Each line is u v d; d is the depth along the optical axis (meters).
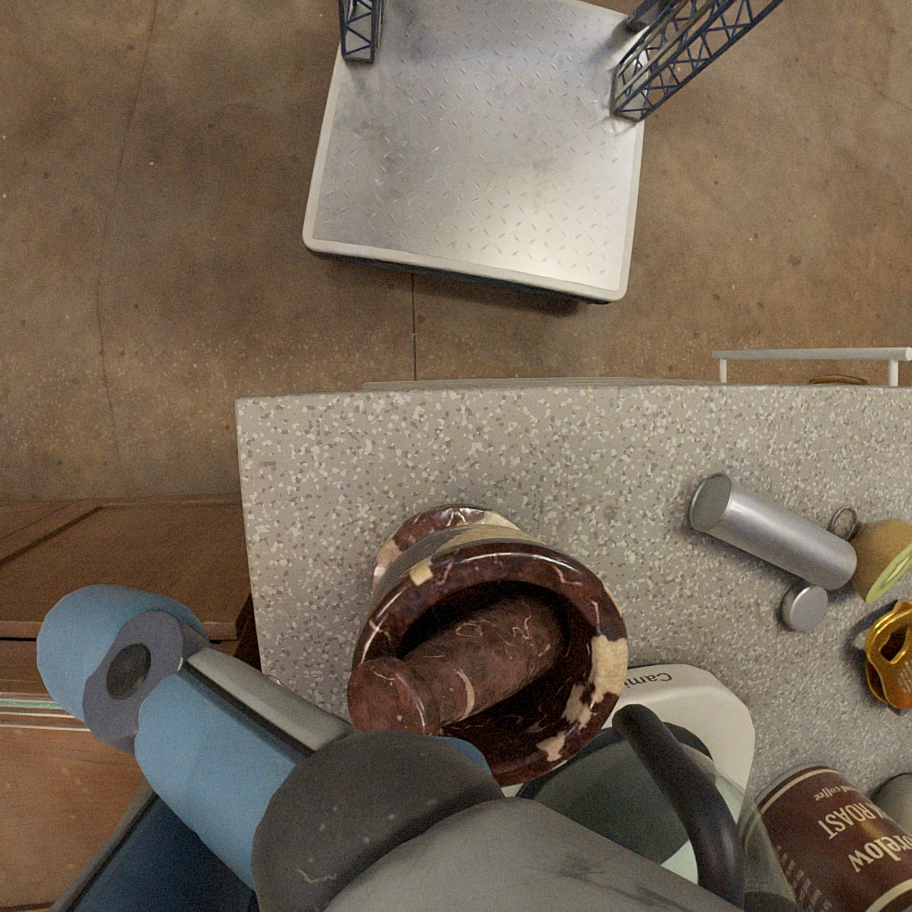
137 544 0.773
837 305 1.288
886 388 0.320
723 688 0.294
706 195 1.203
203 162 1.060
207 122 1.047
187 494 1.083
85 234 1.048
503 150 0.961
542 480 0.297
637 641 0.319
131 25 0.985
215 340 1.121
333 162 0.929
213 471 1.159
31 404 1.084
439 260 0.979
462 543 0.201
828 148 1.223
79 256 1.053
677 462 0.305
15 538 0.762
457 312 1.175
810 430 0.315
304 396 0.276
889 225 1.278
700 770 0.185
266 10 1.020
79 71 0.986
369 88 0.914
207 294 1.105
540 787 0.277
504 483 0.294
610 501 0.303
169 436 1.137
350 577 0.291
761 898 0.175
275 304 1.126
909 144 1.252
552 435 0.294
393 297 1.154
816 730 0.354
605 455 0.299
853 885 0.267
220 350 1.125
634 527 0.307
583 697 0.213
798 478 0.318
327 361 1.157
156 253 1.077
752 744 0.298
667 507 0.308
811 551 0.287
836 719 0.356
